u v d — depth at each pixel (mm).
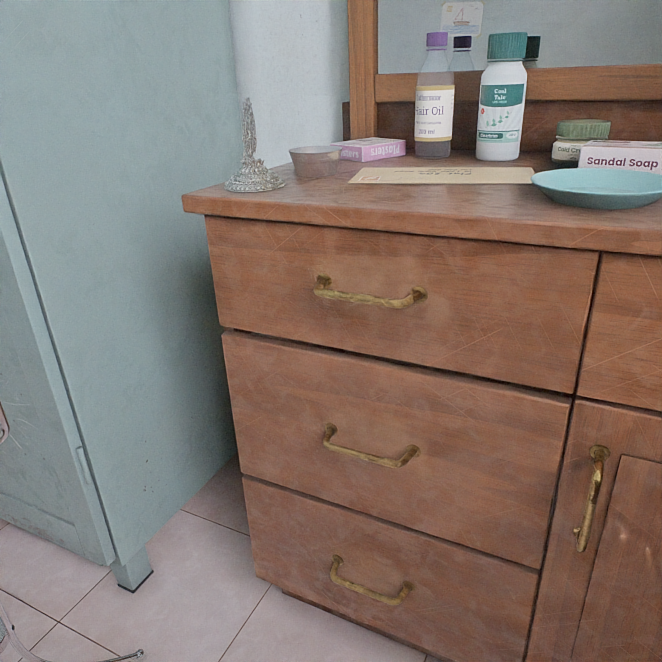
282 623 935
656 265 446
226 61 986
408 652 880
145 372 929
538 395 548
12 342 774
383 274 562
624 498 542
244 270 643
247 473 801
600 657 641
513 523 620
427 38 742
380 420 645
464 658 755
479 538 652
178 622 944
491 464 600
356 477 703
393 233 539
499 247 497
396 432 642
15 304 721
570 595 626
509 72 705
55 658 893
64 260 751
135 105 817
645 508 537
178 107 897
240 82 1033
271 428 737
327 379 656
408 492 673
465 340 552
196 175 964
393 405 627
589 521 532
